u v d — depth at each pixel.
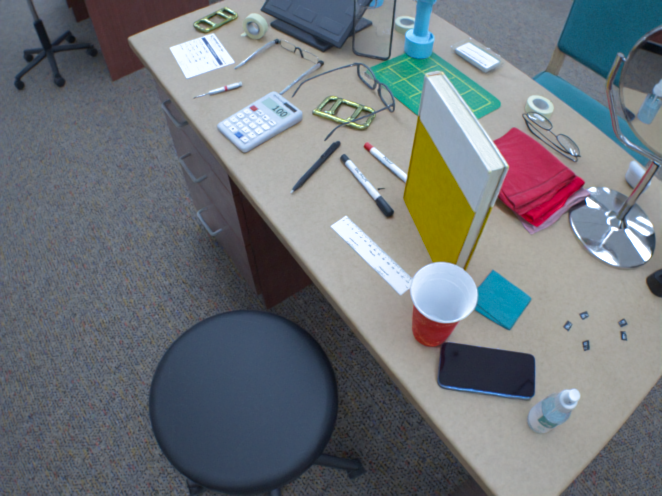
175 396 0.782
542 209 0.743
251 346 0.838
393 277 0.697
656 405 1.305
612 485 1.176
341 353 1.422
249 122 0.860
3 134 1.971
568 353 0.631
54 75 2.105
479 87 0.950
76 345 1.412
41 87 2.161
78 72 2.218
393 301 0.677
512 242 0.736
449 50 1.028
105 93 2.110
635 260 0.707
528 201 0.747
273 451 0.736
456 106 0.554
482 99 0.928
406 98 0.922
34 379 1.340
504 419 0.581
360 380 1.376
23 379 1.337
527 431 0.571
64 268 1.571
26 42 2.428
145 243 1.634
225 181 1.026
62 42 2.396
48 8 2.657
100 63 2.254
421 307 0.645
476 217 0.564
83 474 1.190
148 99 2.075
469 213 0.559
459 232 0.599
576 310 0.669
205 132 0.867
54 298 1.504
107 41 1.997
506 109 0.917
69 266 1.576
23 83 2.147
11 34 2.502
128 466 1.214
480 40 2.378
